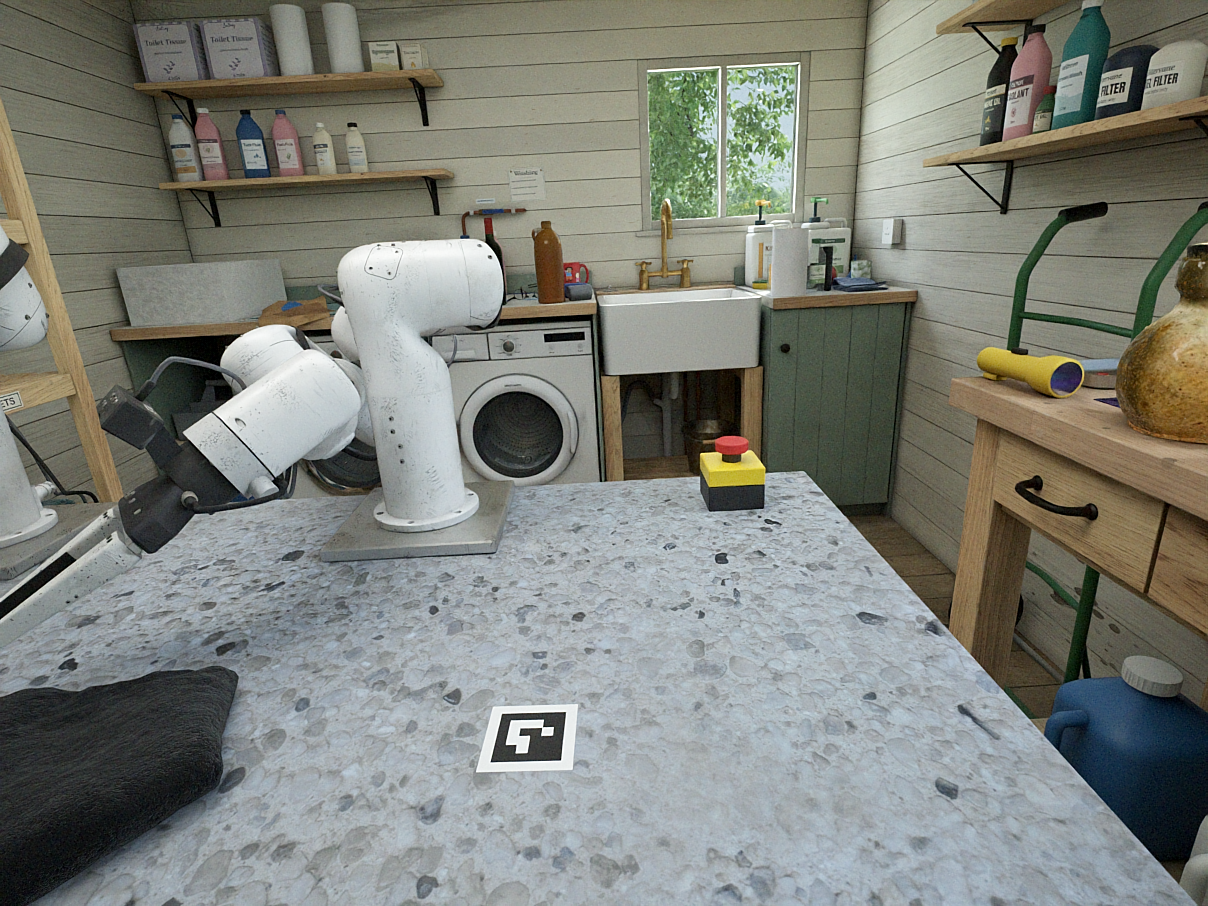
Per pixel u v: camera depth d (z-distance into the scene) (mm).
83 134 2230
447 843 378
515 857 367
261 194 2744
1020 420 880
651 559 694
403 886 354
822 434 2527
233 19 2410
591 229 2834
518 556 716
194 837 391
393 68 2497
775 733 446
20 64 1991
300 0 2530
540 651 549
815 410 2495
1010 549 1038
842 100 2708
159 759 403
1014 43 1619
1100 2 1353
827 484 2594
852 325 2396
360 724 476
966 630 1105
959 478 2156
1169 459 659
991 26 1732
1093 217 1445
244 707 501
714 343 2451
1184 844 935
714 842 369
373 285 675
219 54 2444
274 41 2570
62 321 1533
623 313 2402
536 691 501
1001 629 1085
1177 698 921
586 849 369
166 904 351
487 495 851
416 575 687
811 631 556
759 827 377
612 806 396
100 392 2237
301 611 630
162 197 2636
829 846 363
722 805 393
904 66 2349
